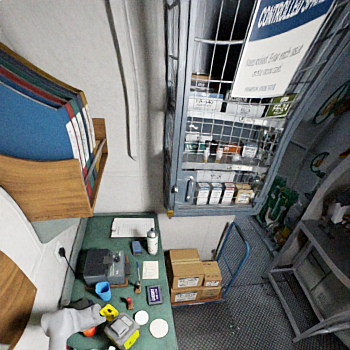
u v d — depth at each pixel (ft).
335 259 4.391
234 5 2.695
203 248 6.396
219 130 3.570
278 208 8.116
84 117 2.045
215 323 6.191
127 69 2.633
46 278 2.502
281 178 8.348
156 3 2.585
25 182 1.718
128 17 2.586
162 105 3.090
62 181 1.799
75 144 1.737
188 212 3.754
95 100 2.899
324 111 6.508
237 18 2.735
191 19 1.954
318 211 5.861
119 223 4.530
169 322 3.044
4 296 1.602
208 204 3.736
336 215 4.574
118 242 4.130
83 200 2.021
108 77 2.769
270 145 9.083
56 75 2.771
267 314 6.551
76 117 1.791
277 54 2.216
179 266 5.199
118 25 2.501
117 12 2.475
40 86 1.816
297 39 2.222
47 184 1.780
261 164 3.524
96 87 2.816
